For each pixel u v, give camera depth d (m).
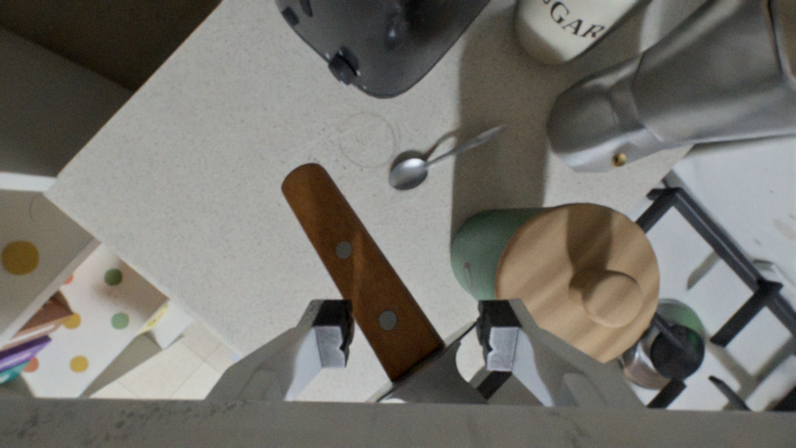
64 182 0.260
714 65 0.146
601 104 0.226
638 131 0.208
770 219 0.290
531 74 0.283
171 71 0.260
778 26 0.120
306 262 0.280
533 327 0.082
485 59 0.279
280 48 0.265
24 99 0.314
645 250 0.165
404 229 0.284
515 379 0.355
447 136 0.281
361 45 0.189
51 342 0.690
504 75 0.281
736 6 0.134
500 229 0.193
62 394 0.700
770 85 0.129
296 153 0.272
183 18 0.619
